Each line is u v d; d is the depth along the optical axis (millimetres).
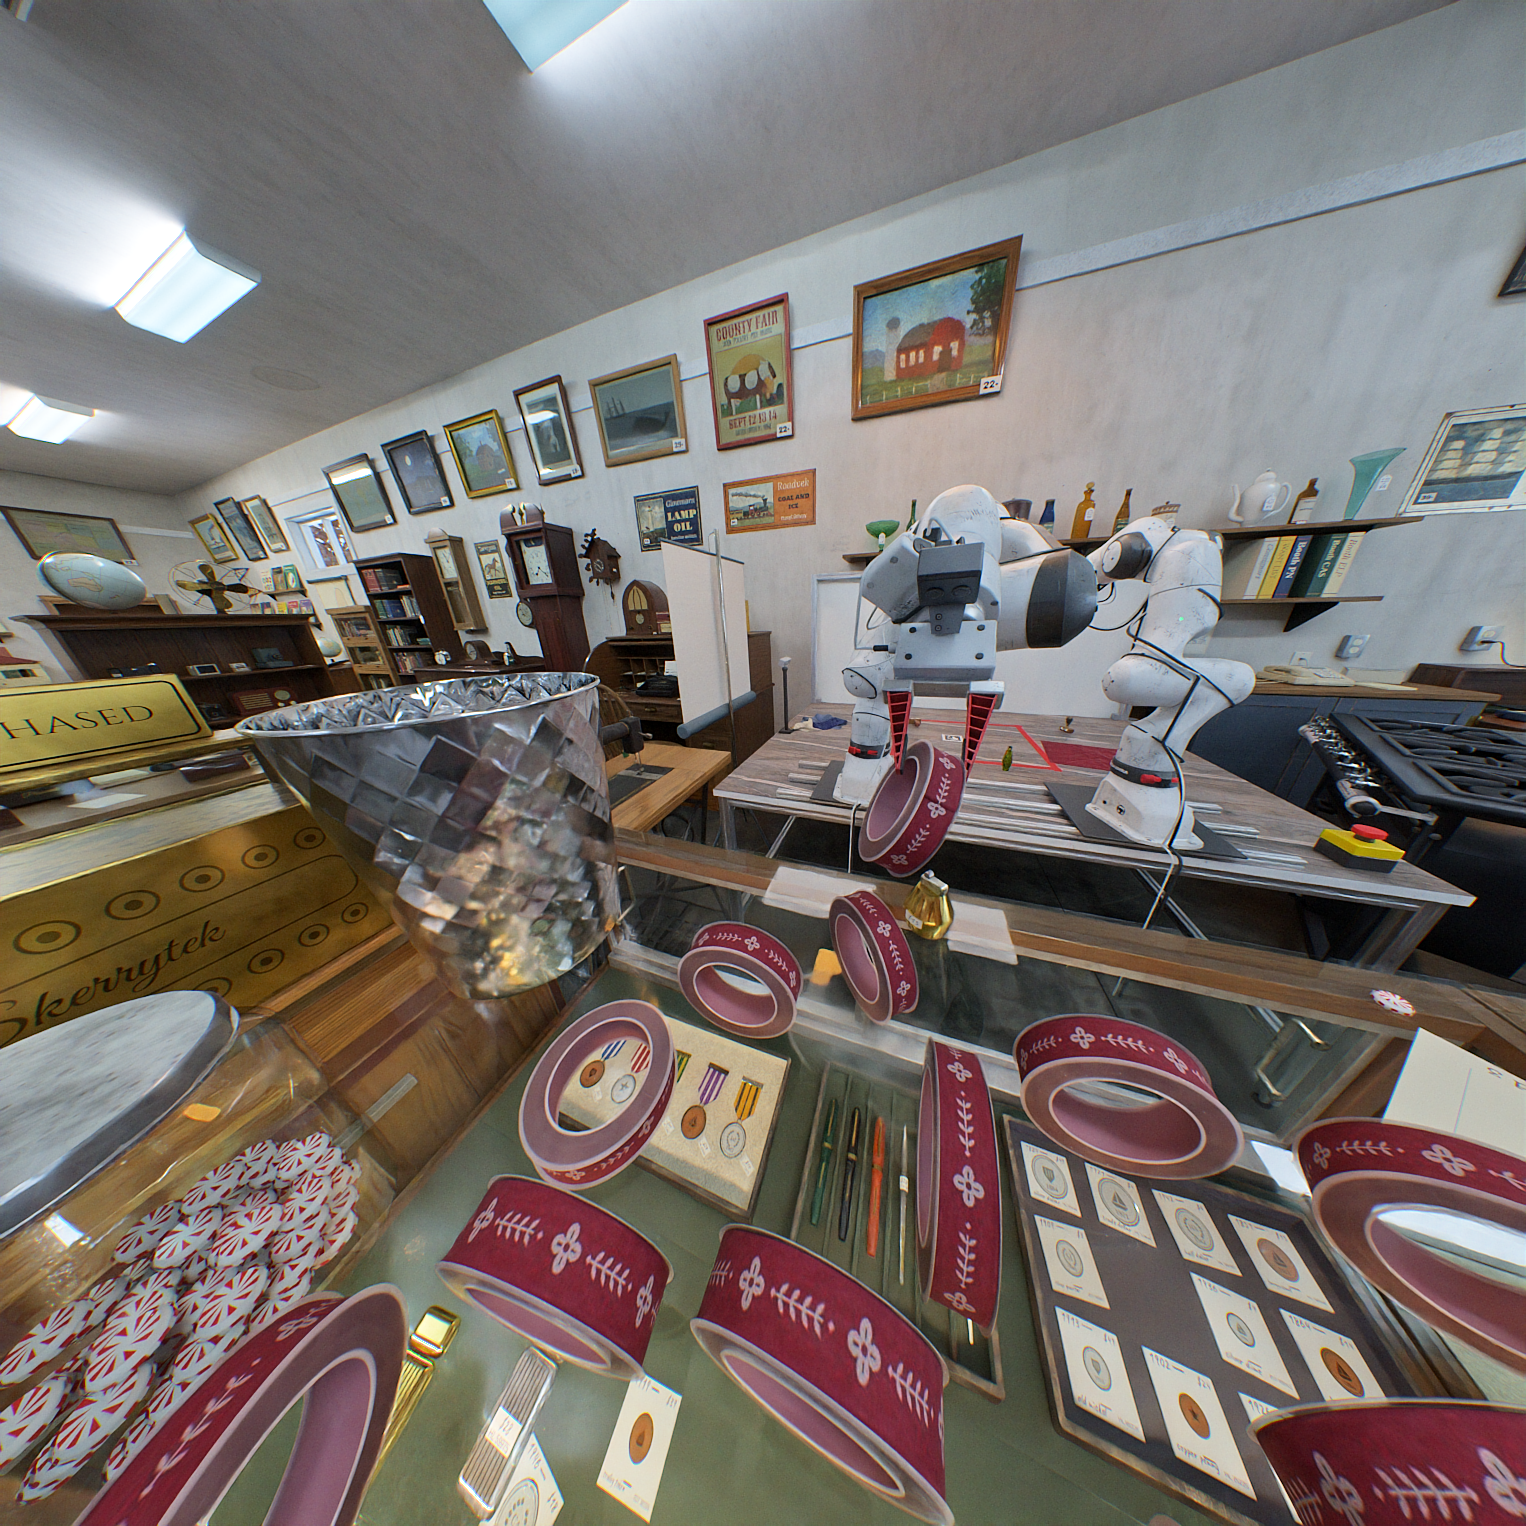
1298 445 1607
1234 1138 181
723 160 1565
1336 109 1295
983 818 886
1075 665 1711
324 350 2532
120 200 1588
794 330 2053
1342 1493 106
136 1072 137
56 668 4324
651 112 1402
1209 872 761
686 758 1320
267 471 4055
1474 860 1029
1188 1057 198
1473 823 1177
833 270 1920
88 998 297
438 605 3712
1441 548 1570
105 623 1929
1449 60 1194
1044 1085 215
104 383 2726
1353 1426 108
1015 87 1357
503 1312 160
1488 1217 143
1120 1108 230
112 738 344
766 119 1435
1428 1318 163
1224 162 1413
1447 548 1565
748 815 2378
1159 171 1472
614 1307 135
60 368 2550
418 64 1248
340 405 3165
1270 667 1754
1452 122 1231
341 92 1304
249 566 4888
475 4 1129
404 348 2557
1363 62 1246
